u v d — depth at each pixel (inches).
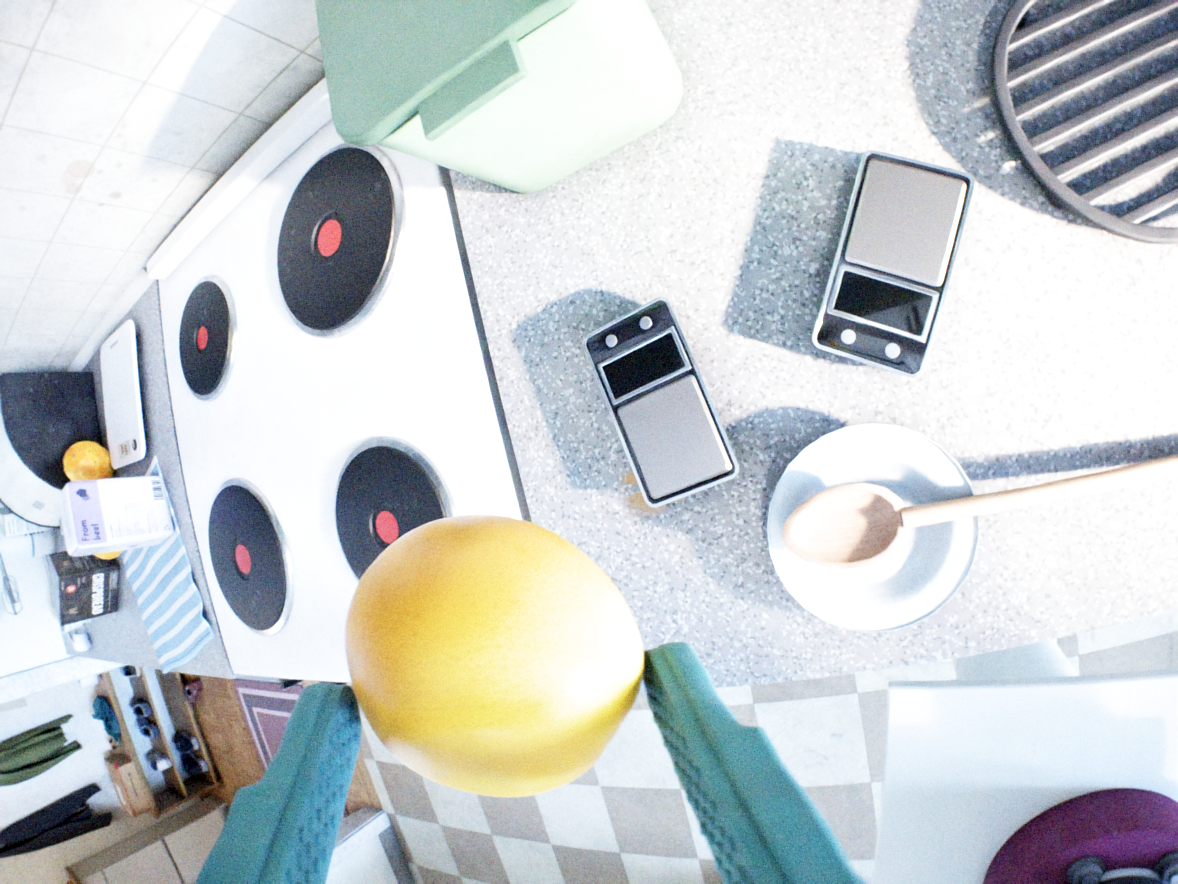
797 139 12.58
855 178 12.08
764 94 12.80
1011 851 11.15
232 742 99.62
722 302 13.84
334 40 10.71
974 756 12.18
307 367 21.09
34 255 21.41
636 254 14.75
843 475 12.47
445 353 17.79
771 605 13.82
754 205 13.24
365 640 4.15
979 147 10.68
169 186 21.59
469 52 9.07
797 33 12.22
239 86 17.64
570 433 16.05
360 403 19.77
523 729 3.81
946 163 11.08
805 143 12.51
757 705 50.13
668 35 13.73
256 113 19.47
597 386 15.56
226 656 26.98
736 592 14.22
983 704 12.09
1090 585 10.26
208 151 20.50
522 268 16.36
